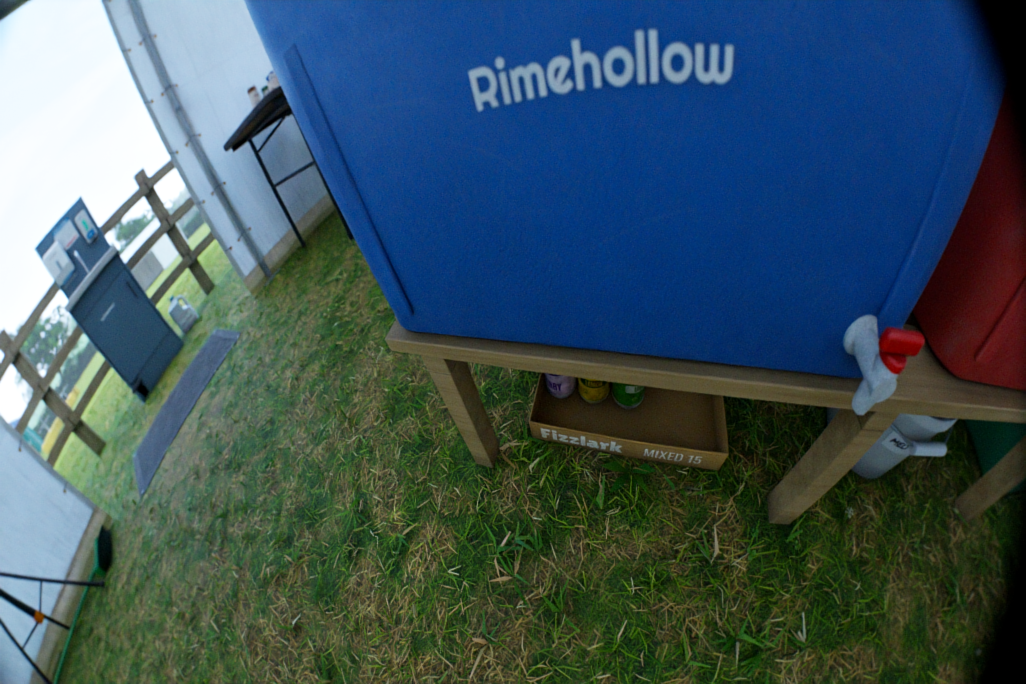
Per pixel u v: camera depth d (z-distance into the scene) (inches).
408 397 28.74
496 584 17.01
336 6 5.57
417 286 11.77
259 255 64.91
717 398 18.01
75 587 21.20
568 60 5.12
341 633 16.97
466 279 10.51
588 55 4.91
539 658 13.81
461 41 5.58
